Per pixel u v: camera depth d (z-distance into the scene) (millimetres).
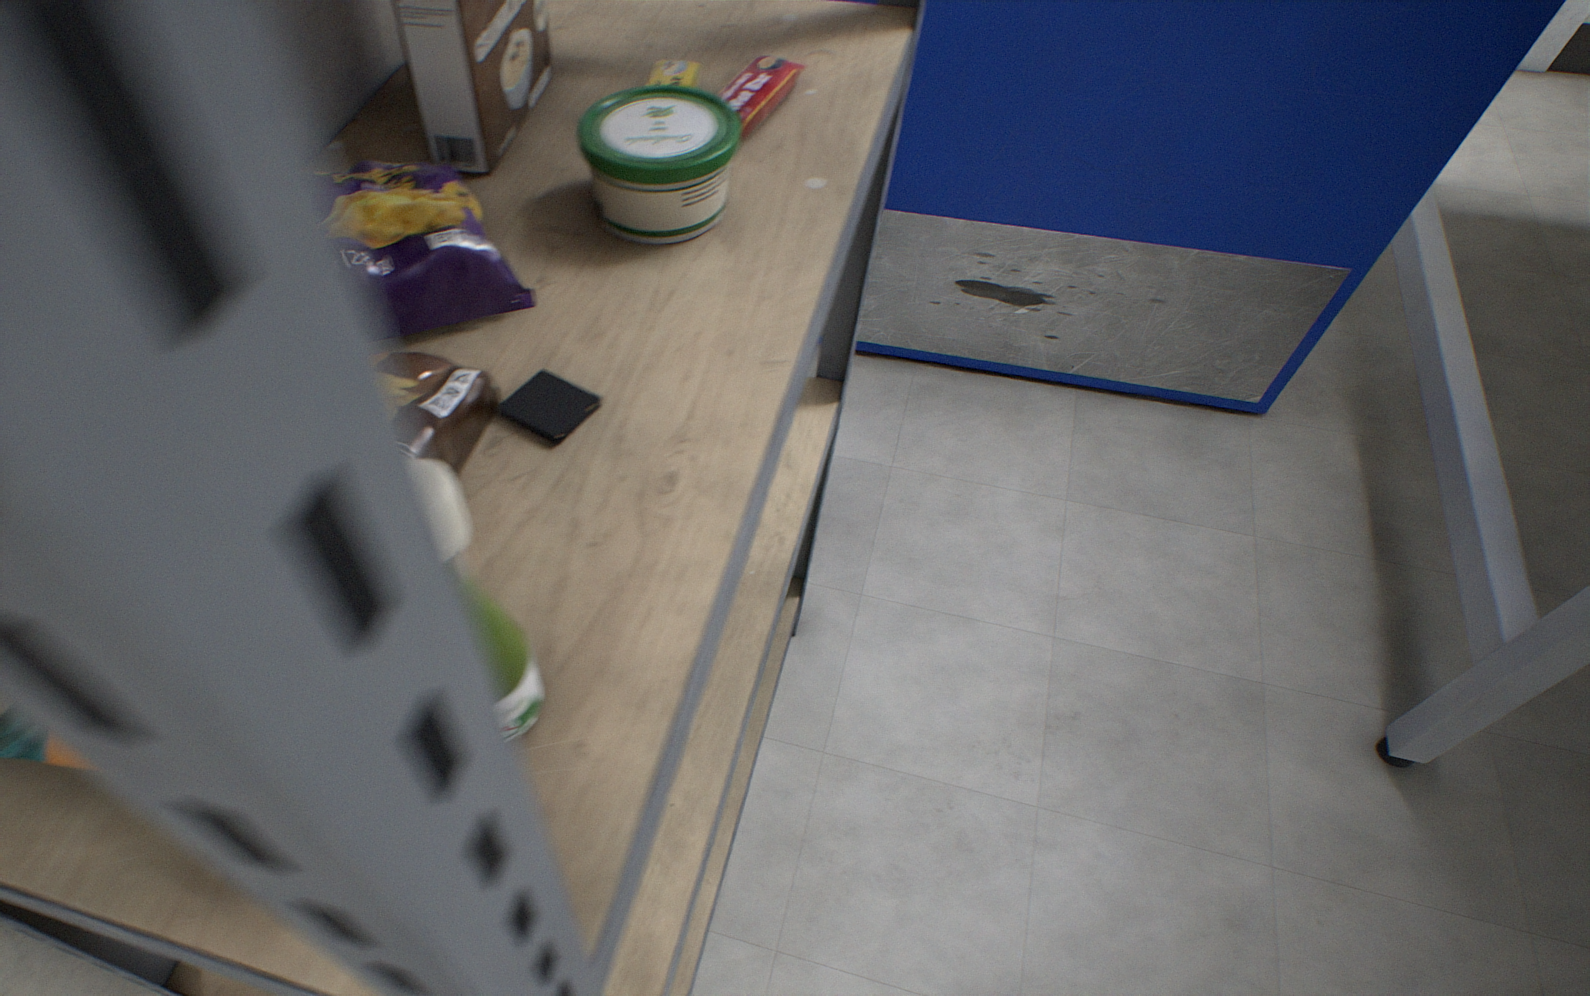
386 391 85
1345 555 1398
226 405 65
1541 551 1389
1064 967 1079
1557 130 2021
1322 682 1278
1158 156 1277
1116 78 1215
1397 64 1119
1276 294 1385
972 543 1436
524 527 411
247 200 62
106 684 77
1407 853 1140
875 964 1089
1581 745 1212
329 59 594
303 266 69
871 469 1531
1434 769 1200
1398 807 1173
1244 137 1229
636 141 499
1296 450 1521
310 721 87
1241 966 1073
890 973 1082
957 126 1319
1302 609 1346
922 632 1347
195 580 66
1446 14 1068
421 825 120
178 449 62
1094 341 1534
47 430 51
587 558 400
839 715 1276
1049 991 1065
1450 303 1364
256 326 66
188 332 59
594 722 355
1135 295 1449
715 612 385
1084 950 1089
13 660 78
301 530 77
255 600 74
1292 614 1342
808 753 1245
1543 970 1059
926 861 1156
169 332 58
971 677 1302
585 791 339
